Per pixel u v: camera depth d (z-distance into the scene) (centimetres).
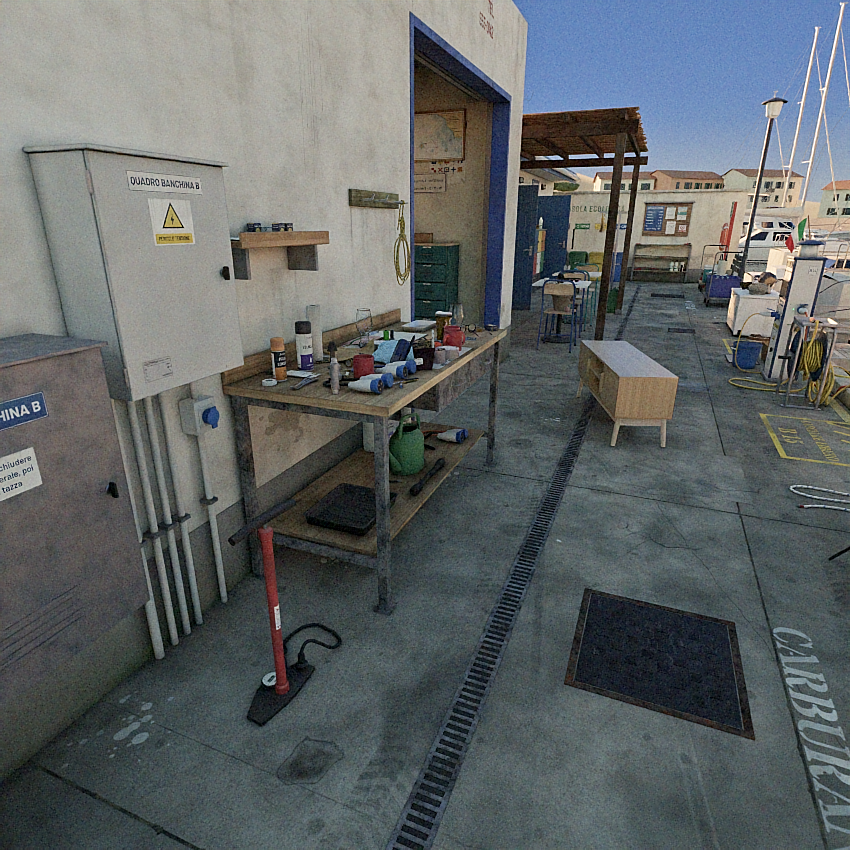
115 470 142.3
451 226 606.7
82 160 130.5
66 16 140.6
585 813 143.9
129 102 159.8
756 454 369.1
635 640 203.3
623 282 917.1
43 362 121.6
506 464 352.5
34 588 126.6
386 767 155.9
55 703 163.4
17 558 122.1
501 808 145.1
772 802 146.8
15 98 132.4
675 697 179.1
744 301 735.6
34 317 143.3
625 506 300.6
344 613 217.4
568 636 205.5
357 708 174.9
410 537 270.2
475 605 222.2
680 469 346.0
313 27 232.6
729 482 328.8
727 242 1338.3
